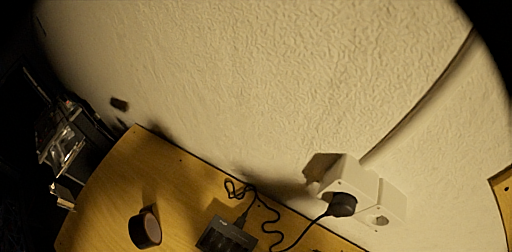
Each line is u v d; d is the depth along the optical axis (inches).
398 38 2.04
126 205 17.22
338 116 6.13
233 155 15.12
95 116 42.79
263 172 14.75
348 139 6.77
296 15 3.38
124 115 23.89
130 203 17.36
